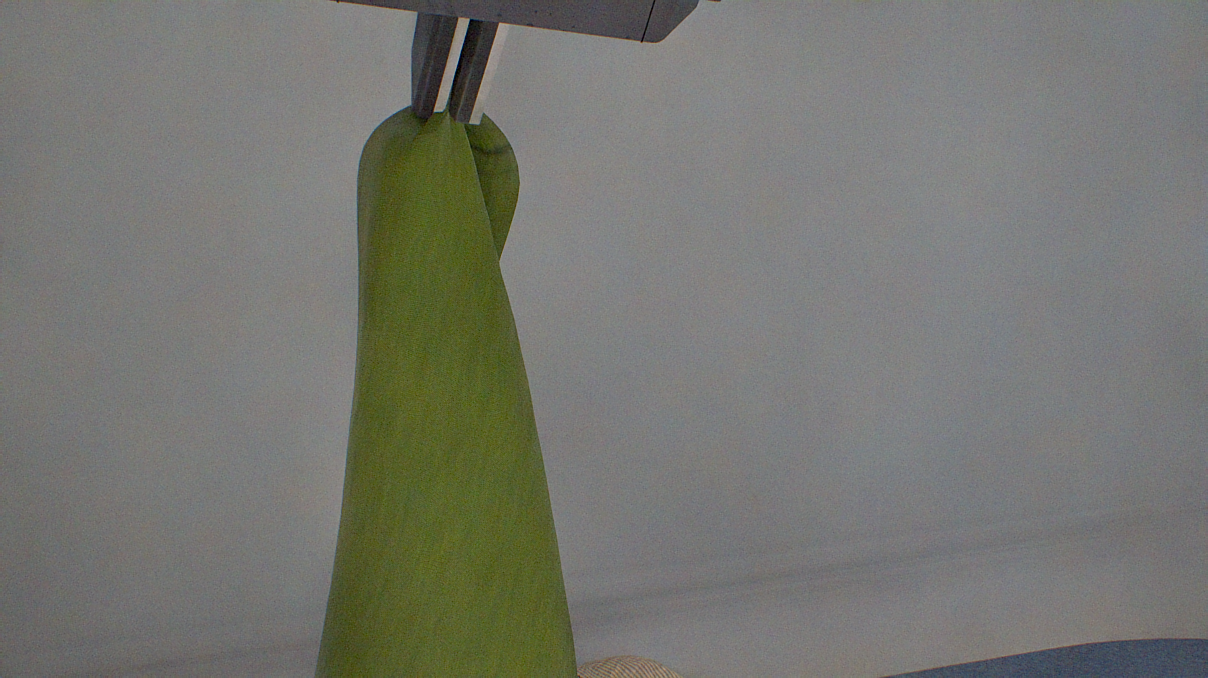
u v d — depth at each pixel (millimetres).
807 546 1004
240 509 875
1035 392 1038
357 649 535
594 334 923
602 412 936
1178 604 1119
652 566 970
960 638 1061
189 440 857
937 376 1010
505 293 540
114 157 812
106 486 847
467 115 516
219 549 875
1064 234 1019
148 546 862
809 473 993
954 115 973
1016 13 972
